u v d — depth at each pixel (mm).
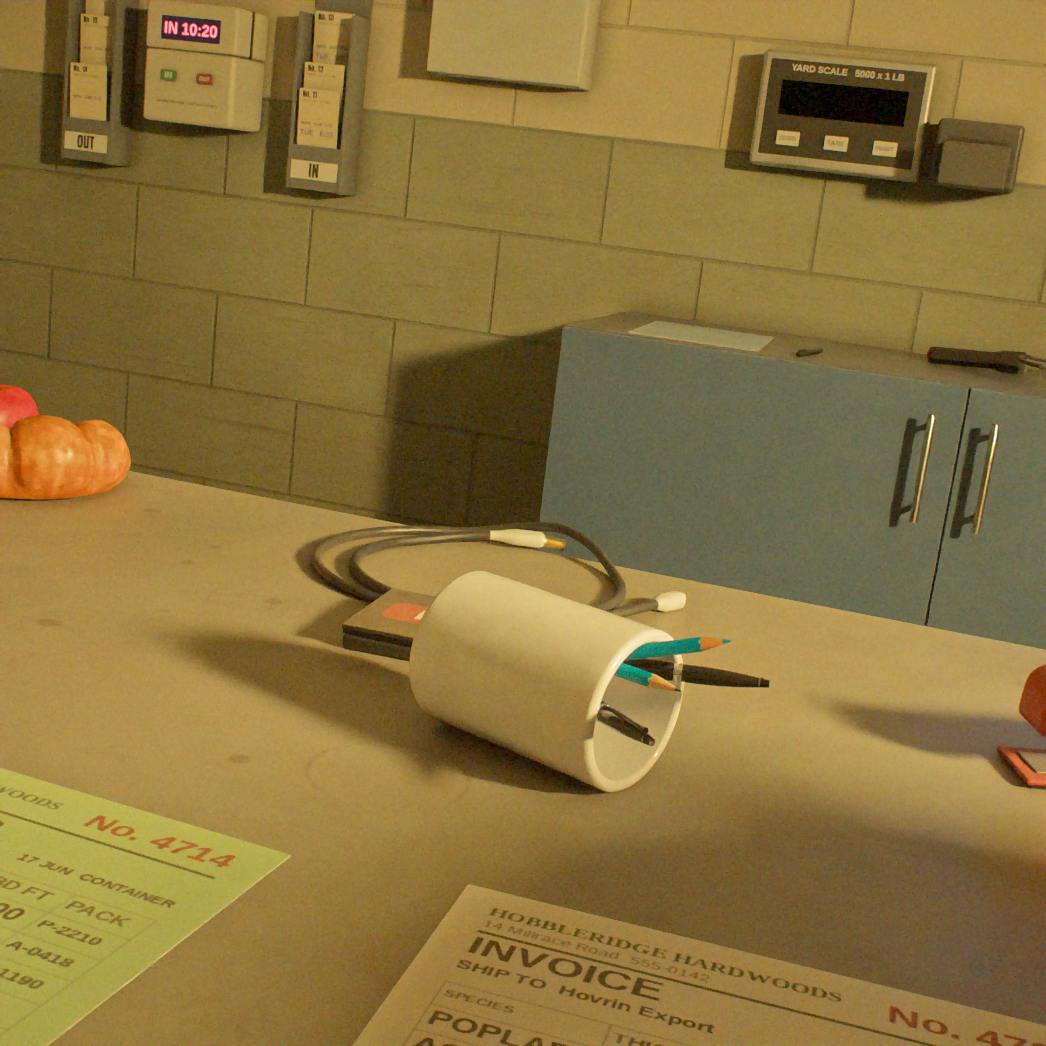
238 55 2826
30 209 3159
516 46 2686
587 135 2764
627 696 628
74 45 2993
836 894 529
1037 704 655
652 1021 434
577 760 572
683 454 2355
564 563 933
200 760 577
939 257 2612
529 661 583
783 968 473
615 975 457
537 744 584
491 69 2708
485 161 2833
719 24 2654
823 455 2287
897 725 711
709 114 2689
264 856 505
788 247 2689
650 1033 428
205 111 2851
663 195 2741
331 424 3035
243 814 536
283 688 664
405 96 2858
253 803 546
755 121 2596
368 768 589
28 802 524
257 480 3112
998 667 824
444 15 2716
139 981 424
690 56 2680
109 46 2977
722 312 2748
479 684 595
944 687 778
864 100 2530
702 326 2660
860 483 2278
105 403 3191
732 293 2735
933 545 2261
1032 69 2511
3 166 3160
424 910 483
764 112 2585
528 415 2901
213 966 436
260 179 2983
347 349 2994
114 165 3078
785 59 2557
